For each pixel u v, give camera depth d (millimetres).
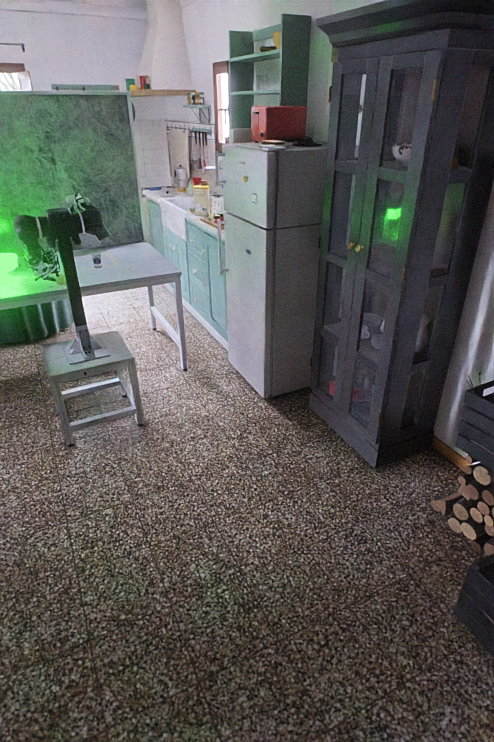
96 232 2364
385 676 1563
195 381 3239
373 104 1866
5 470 2454
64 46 4673
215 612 1763
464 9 1482
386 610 1767
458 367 2318
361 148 1984
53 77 4746
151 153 5474
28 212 3196
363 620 1733
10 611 1770
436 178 1776
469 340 2220
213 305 3629
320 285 2504
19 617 1749
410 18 1595
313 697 1509
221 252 2931
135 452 2577
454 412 2409
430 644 1655
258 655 1624
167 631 1700
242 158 2485
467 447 1918
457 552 1994
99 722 1450
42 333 3751
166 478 2396
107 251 3407
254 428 2764
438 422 2529
